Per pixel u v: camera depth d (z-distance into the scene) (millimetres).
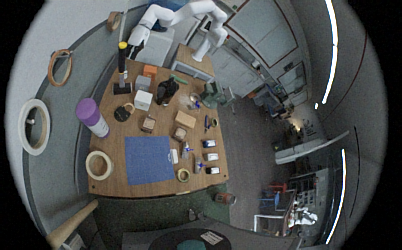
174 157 431
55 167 73
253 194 1651
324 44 592
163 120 491
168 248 112
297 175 3269
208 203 438
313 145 2204
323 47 693
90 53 195
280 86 2995
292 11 712
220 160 574
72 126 185
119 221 205
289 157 2414
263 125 3192
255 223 1304
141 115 438
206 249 111
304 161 3990
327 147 2877
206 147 539
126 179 299
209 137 602
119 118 361
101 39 221
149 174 354
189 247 113
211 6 338
